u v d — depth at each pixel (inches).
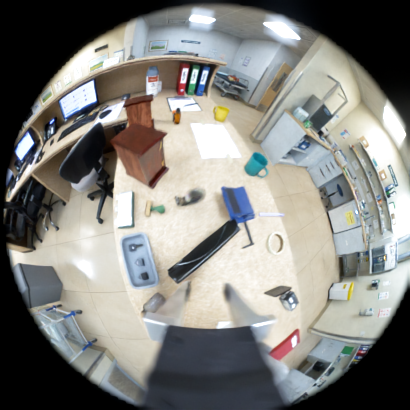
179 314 3.12
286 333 12.17
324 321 34.46
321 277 56.07
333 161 61.07
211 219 16.08
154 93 22.75
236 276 14.38
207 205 16.58
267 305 13.78
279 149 63.55
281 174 72.83
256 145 76.26
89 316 18.15
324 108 31.65
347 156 55.00
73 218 30.25
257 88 84.06
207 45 49.22
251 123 89.47
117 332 20.91
